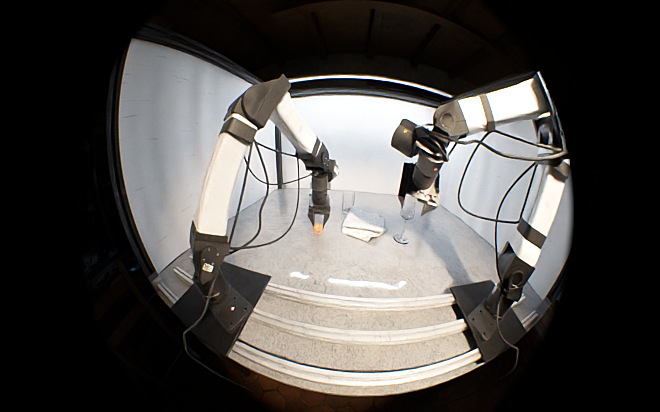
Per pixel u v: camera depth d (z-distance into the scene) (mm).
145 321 310
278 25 798
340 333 205
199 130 391
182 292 236
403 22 618
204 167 454
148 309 298
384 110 863
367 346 191
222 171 200
